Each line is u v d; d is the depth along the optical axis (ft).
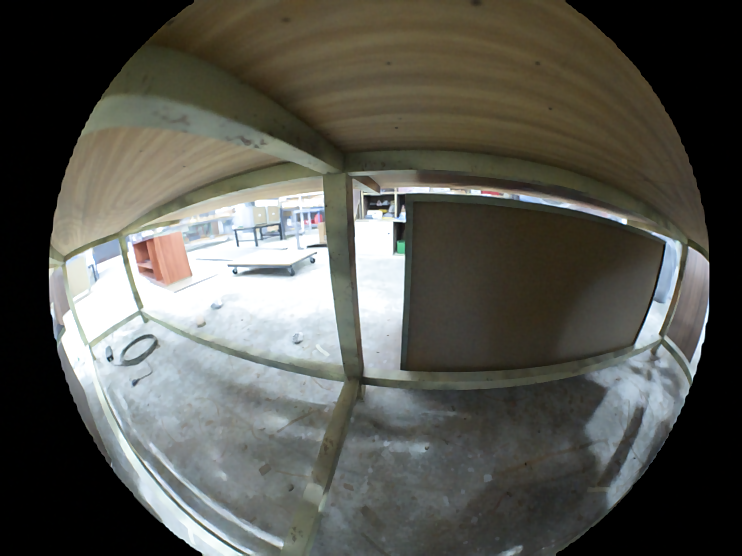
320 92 0.416
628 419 0.654
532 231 1.288
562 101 0.280
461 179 1.933
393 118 0.623
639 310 1.236
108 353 1.226
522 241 1.330
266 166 1.132
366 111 0.563
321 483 0.774
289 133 0.524
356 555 0.415
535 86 0.273
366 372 1.750
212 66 0.172
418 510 0.772
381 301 4.055
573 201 2.111
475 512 0.665
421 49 0.249
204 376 1.822
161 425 0.932
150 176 0.574
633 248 1.062
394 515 0.747
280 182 1.203
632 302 1.240
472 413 1.562
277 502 0.743
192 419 1.203
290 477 0.980
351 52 0.262
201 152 0.605
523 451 1.042
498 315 1.578
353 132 0.755
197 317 3.079
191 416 1.231
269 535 0.437
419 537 0.553
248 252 9.396
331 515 0.727
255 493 0.759
